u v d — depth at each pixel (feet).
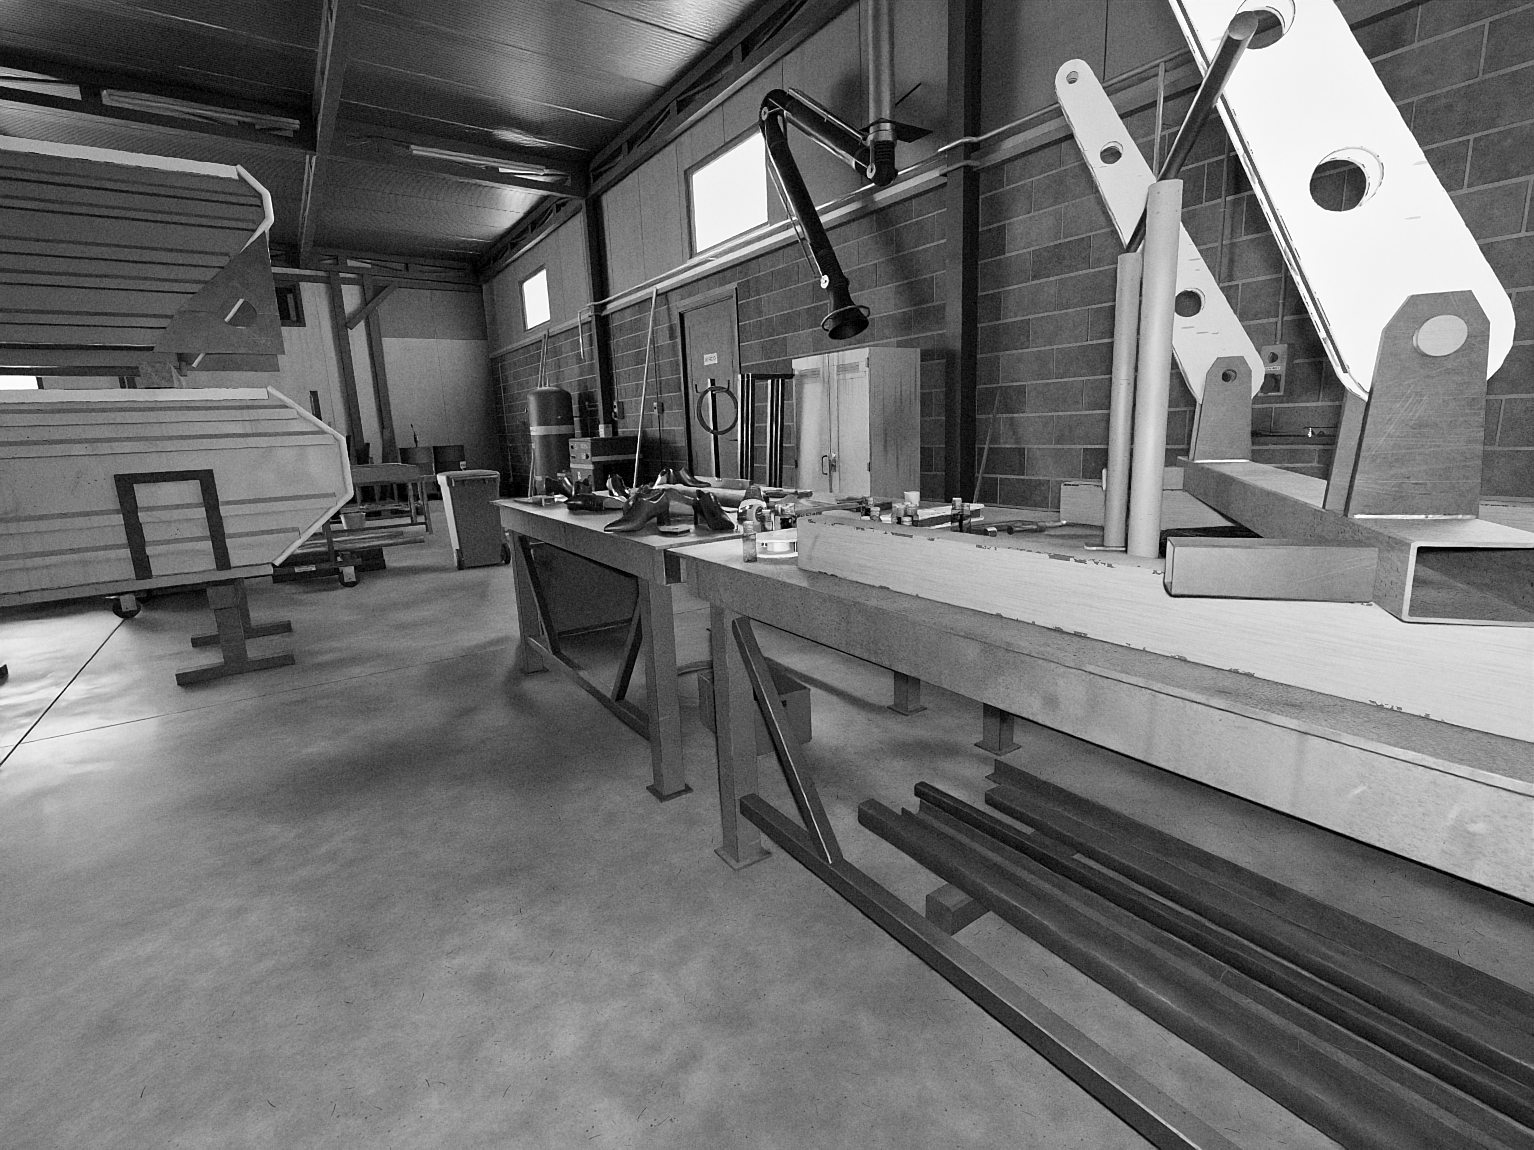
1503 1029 4.157
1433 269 2.595
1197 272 5.568
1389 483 2.705
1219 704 2.755
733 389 24.769
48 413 10.834
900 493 17.487
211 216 11.706
